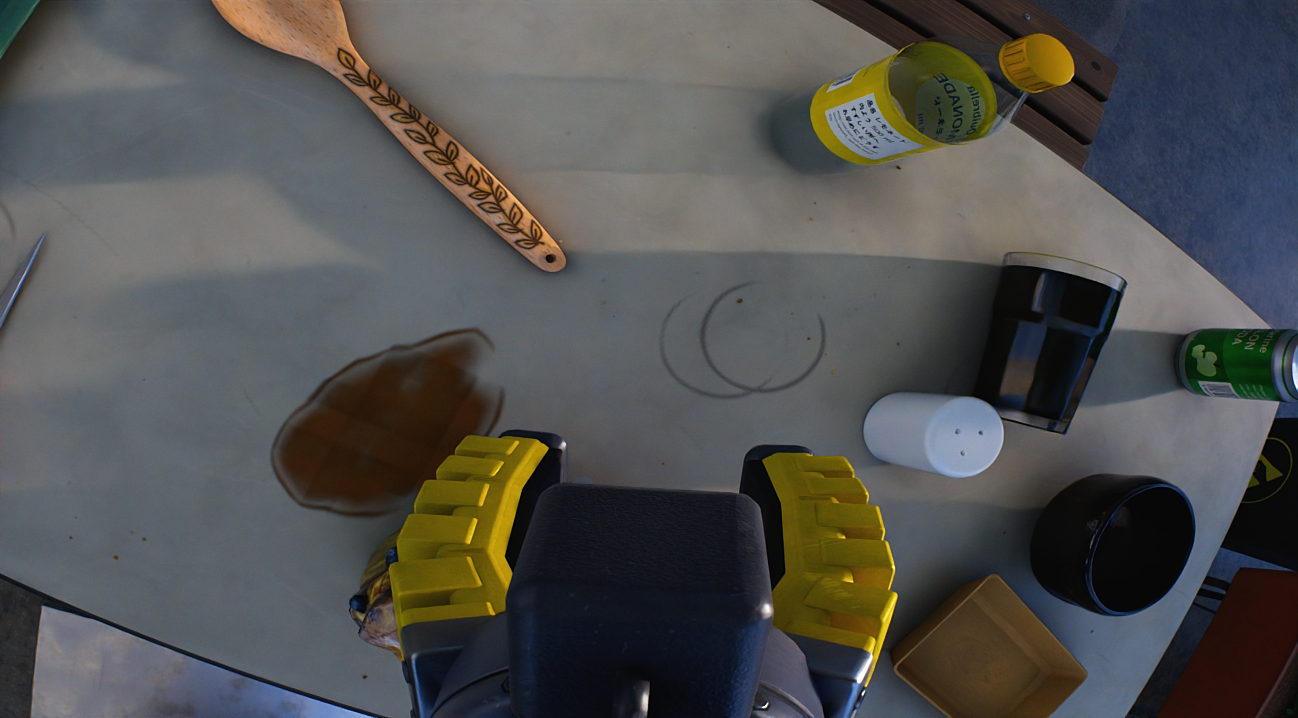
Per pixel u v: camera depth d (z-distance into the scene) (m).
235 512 0.464
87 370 0.433
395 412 0.489
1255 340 0.599
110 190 0.429
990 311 0.610
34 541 0.426
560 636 0.080
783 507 0.167
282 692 0.588
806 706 0.104
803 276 0.561
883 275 0.580
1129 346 0.659
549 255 0.511
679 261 0.535
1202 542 0.711
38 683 0.527
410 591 0.131
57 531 0.430
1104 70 1.003
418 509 0.159
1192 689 1.112
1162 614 0.701
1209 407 0.699
